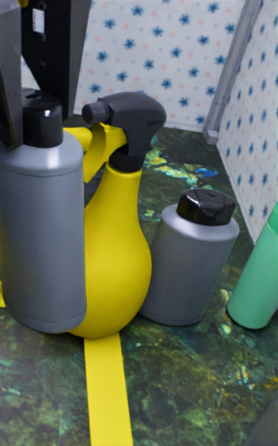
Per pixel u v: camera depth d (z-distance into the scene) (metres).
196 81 1.037
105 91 1.031
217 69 1.027
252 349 0.719
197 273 0.666
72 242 0.421
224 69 1.021
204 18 0.967
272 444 0.498
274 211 0.666
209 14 0.963
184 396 0.644
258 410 0.651
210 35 0.986
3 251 0.441
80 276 0.442
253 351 0.717
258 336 0.738
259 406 0.655
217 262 0.665
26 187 0.395
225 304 0.769
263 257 0.683
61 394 0.611
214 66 1.023
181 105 1.064
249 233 0.898
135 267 0.615
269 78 0.884
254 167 0.906
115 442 0.582
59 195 0.397
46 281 0.428
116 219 0.589
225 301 0.773
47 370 0.630
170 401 0.635
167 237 0.647
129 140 0.537
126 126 0.524
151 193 0.919
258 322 0.731
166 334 0.708
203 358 0.692
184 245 0.643
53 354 0.648
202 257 0.651
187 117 1.081
